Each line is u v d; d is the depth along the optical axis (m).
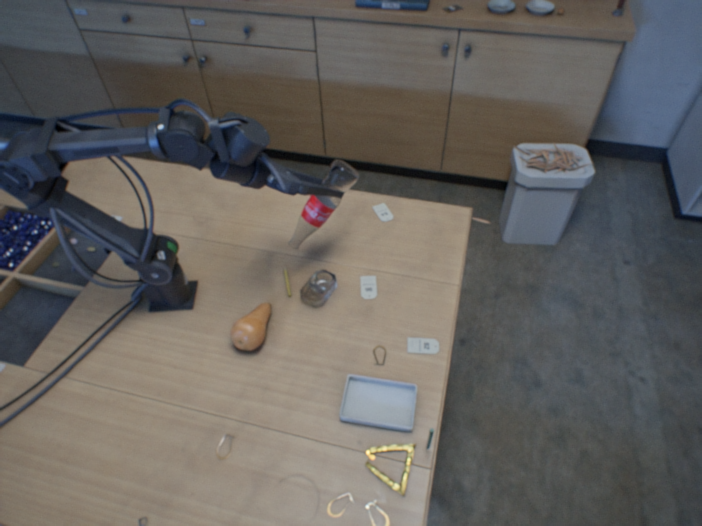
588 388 1.849
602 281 2.179
